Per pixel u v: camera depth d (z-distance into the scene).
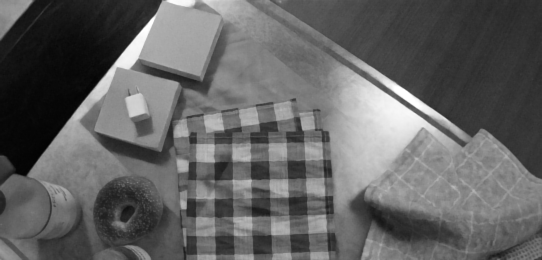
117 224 0.599
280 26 0.694
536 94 1.628
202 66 0.648
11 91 0.791
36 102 0.887
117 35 1.020
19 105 0.838
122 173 0.635
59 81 0.919
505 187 0.619
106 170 0.636
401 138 0.654
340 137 0.653
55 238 0.580
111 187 0.601
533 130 1.592
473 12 1.709
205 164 0.635
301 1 1.702
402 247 0.606
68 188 0.629
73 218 0.589
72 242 0.610
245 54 0.680
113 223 0.597
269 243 0.610
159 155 0.641
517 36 1.688
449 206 0.595
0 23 0.692
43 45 0.799
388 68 1.641
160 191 0.629
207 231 0.612
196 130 0.648
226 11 0.699
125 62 0.677
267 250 0.606
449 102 1.613
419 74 1.638
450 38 1.677
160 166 0.637
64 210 0.558
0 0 0.703
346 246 0.615
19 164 0.959
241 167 0.634
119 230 0.593
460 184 0.624
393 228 0.616
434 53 1.660
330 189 0.631
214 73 0.672
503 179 0.623
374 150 0.649
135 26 1.068
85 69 0.985
